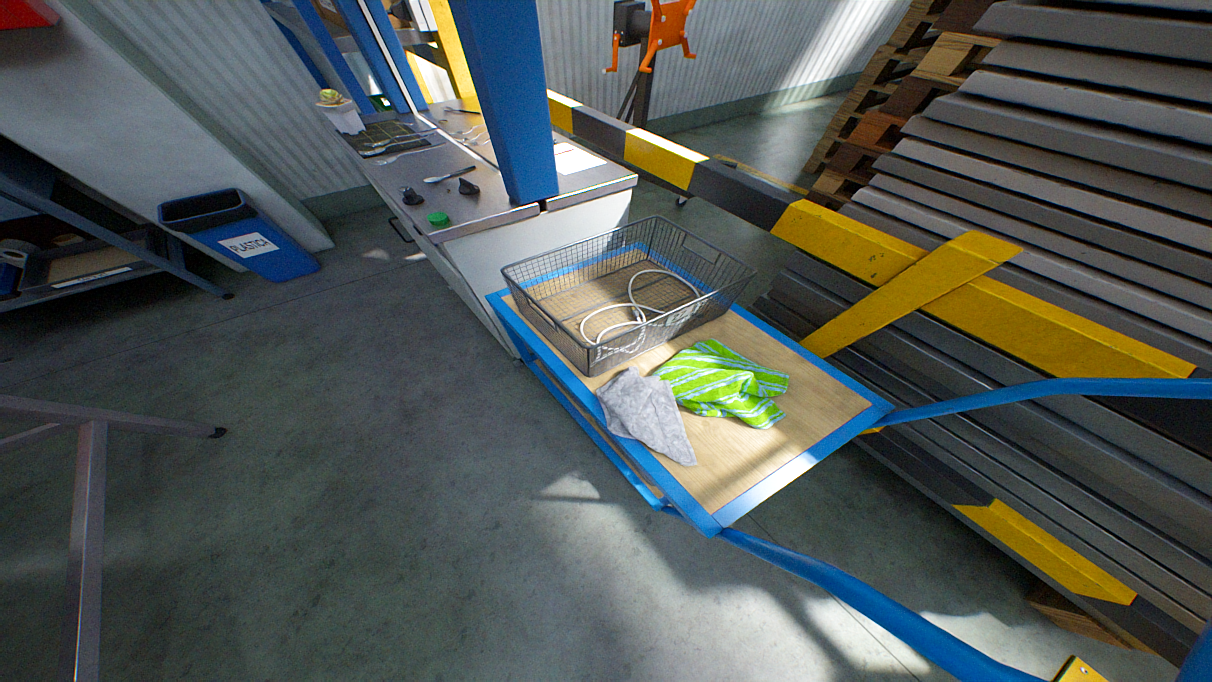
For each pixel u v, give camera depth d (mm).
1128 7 335
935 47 1217
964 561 912
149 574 904
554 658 799
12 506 1009
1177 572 560
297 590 881
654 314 676
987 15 364
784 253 1722
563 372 601
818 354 666
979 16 1109
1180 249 369
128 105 1056
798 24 2347
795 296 786
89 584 646
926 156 477
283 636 825
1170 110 325
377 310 1493
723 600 864
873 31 2744
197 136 1186
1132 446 503
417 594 875
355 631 830
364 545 942
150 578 899
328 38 821
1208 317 383
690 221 1901
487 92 443
